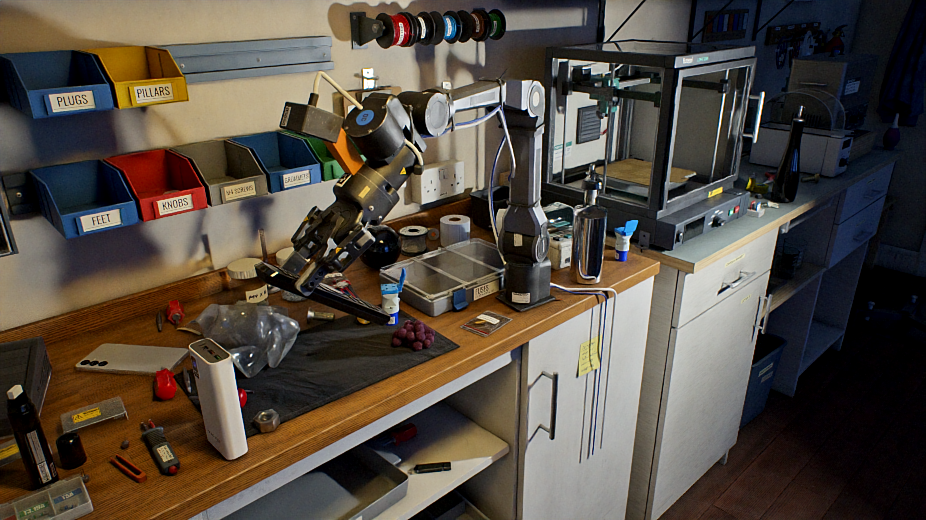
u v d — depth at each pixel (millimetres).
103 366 1047
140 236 1198
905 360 2732
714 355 1743
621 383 1512
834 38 3132
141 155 1144
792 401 2467
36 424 771
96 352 1088
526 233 1189
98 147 1107
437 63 1562
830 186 1992
